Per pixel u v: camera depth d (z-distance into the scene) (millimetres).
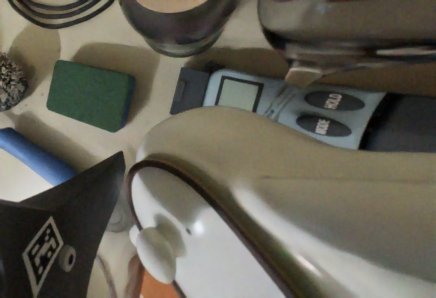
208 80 216
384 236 61
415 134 173
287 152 85
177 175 91
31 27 343
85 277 85
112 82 248
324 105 178
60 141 308
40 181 318
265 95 190
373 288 73
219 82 206
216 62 232
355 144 178
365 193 62
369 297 74
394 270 64
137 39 271
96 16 297
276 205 69
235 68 224
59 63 280
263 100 191
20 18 354
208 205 82
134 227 137
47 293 70
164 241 90
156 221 100
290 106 185
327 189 64
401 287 72
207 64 219
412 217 60
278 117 187
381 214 61
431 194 61
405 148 174
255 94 192
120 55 279
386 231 61
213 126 97
